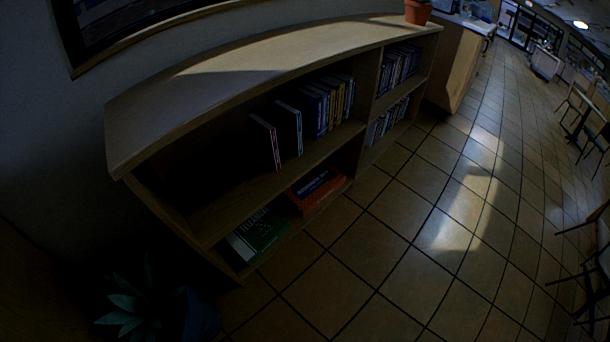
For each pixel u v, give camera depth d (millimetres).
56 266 362
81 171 420
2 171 161
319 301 849
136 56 412
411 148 1465
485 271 850
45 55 195
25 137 223
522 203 1101
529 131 1696
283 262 973
